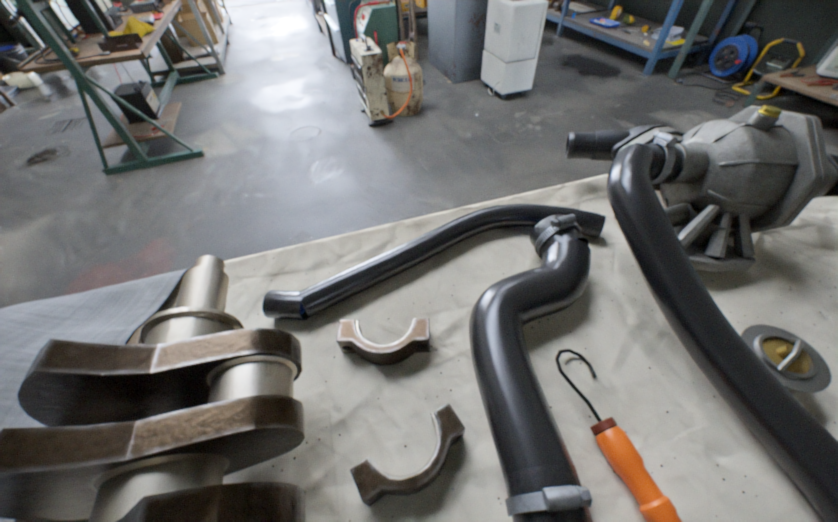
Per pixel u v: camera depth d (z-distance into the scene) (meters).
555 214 0.366
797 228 0.373
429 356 0.285
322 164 1.934
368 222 1.577
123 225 1.623
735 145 0.292
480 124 2.199
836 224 0.375
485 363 0.239
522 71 2.321
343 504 0.217
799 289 0.318
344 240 0.382
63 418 0.189
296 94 2.641
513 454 0.200
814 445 0.199
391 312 0.316
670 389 0.260
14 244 1.557
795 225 0.376
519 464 0.195
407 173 1.843
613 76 2.670
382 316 0.313
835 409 0.246
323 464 0.233
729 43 2.419
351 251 0.371
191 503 0.127
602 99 2.392
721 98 2.331
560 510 0.171
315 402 0.262
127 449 0.156
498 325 0.252
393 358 0.272
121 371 0.176
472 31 2.436
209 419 0.168
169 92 2.558
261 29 4.015
